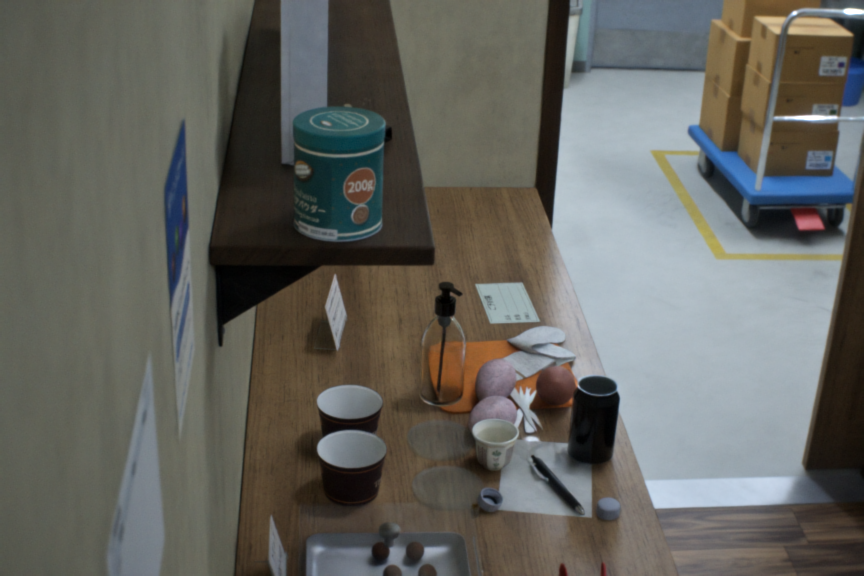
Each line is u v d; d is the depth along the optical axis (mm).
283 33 1423
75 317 582
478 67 2702
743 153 4921
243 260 1305
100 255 650
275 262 1308
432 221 2634
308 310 2279
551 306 2328
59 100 540
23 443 474
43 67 506
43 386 511
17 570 459
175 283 992
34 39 488
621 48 6449
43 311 512
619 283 4357
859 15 4363
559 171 5225
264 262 1307
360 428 1862
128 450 739
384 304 2310
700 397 3728
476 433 1865
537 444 1935
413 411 2004
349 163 1279
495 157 2795
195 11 1134
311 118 1307
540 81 2725
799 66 4618
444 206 2703
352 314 2273
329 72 1802
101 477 649
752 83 4773
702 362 3908
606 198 4999
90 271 621
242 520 1744
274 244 1304
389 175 1475
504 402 1928
